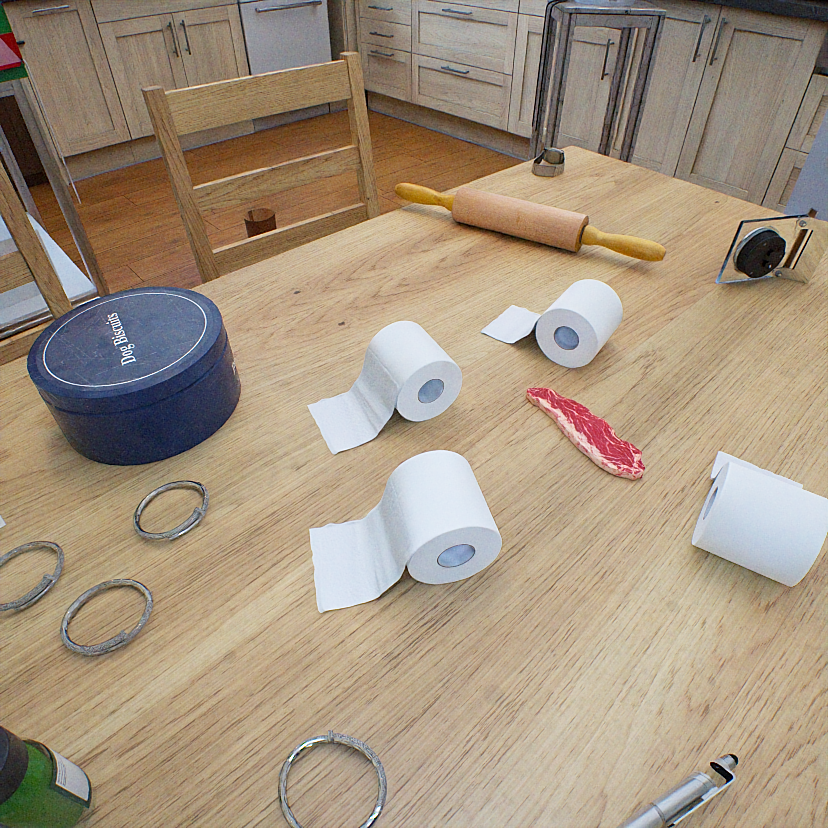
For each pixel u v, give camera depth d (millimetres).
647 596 422
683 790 317
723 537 409
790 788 326
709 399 584
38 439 545
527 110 2948
